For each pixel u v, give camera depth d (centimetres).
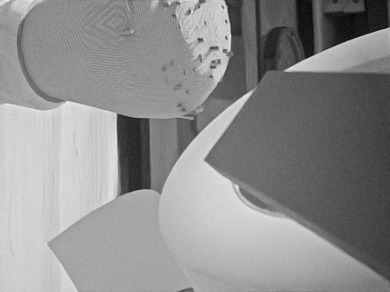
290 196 5.4
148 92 14.4
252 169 6.1
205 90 15.2
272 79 6.8
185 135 166.5
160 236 9.4
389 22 115.1
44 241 25.0
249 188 6.2
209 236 7.1
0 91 17.5
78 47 14.7
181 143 164.8
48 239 25.2
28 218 24.3
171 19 13.8
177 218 7.8
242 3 195.6
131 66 14.0
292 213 5.4
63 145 25.9
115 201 9.2
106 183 28.3
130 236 9.4
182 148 165.3
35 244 24.6
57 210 25.6
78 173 26.7
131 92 14.5
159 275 9.7
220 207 7.5
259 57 206.6
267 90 6.7
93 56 14.5
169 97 14.6
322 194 5.1
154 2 13.8
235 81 188.1
